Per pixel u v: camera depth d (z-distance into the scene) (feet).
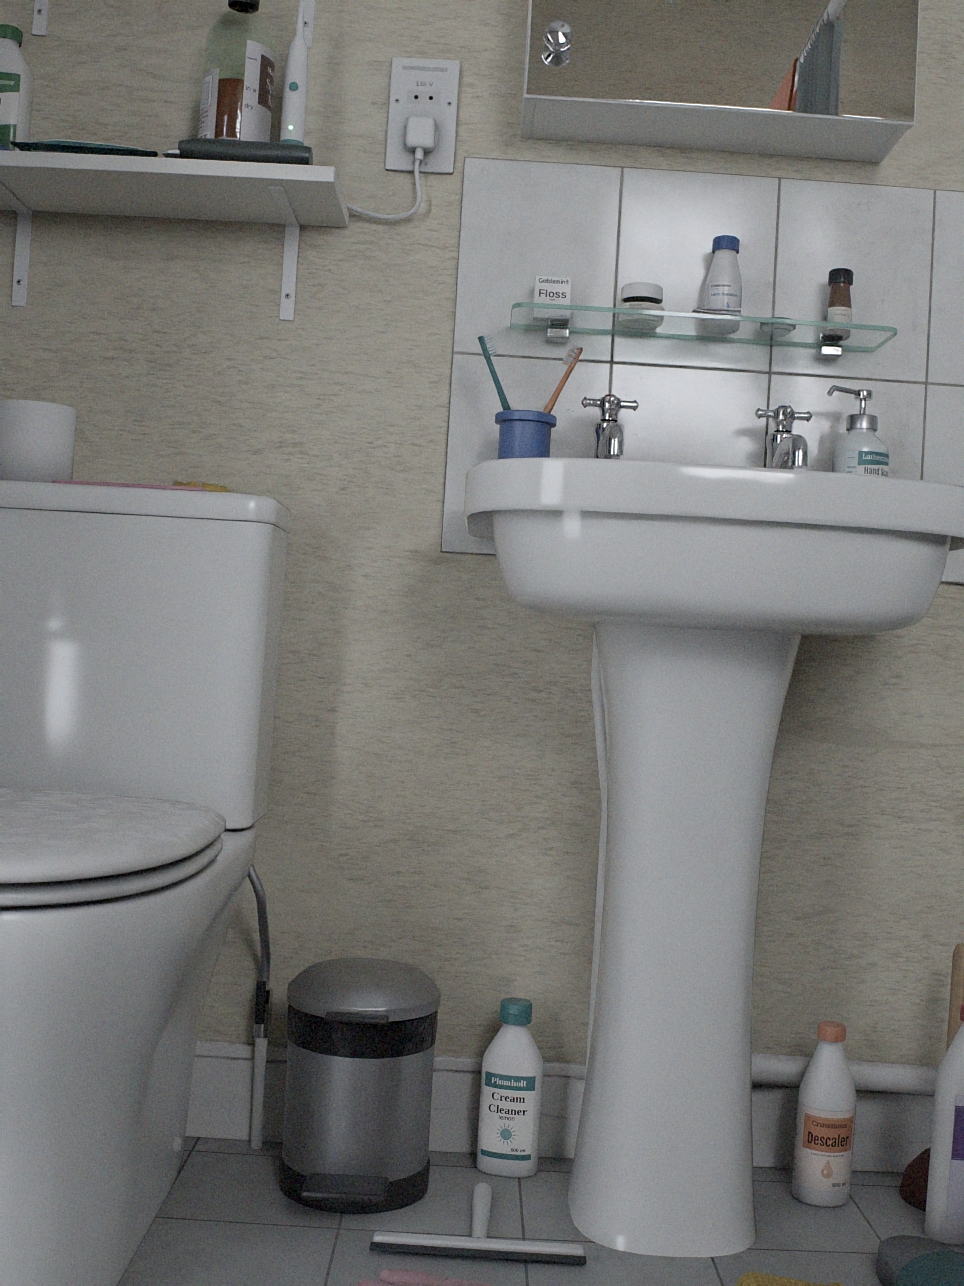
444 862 5.713
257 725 5.155
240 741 5.094
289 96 5.382
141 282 5.699
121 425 5.698
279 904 5.704
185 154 5.164
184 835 4.006
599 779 5.608
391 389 5.711
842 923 5.732
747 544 4.353
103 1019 3.780
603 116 5.427
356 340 5.709
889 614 4.470
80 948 3.601
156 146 5.700
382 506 5.710
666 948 4.890
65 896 3.510
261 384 5.705
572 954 5.719
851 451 5.373
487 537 5.647
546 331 5.694
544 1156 5.665
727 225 5.702
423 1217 4.997
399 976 5.172
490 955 5.715
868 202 5.709
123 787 5.080
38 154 5.119
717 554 4.358
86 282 5.696
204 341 5.702
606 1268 4.656
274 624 5.366
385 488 5.711
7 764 5.074
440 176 5.714
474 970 5.714
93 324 5.696
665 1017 4.883
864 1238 5.006
